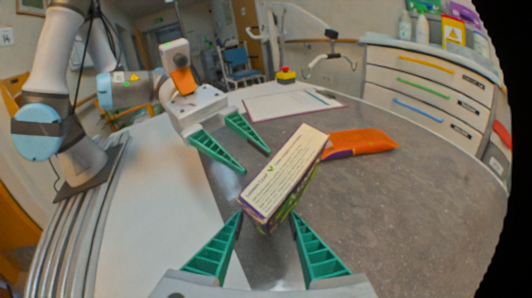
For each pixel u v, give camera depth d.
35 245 0.573
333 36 0.863
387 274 0.116
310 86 0.688
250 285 0.153
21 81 0.482
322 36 1.381
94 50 0.249
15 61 0.410
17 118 0.121
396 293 0.095
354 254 0.150
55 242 0.175
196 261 0.083
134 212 0.273
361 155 0.278
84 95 1.231
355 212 0.193
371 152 0.269
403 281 0.101
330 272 0.070
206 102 0.210
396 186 0.201
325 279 0.056
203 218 0.243
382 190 0.205
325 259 0.080
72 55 1.035
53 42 0.139
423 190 0.175
